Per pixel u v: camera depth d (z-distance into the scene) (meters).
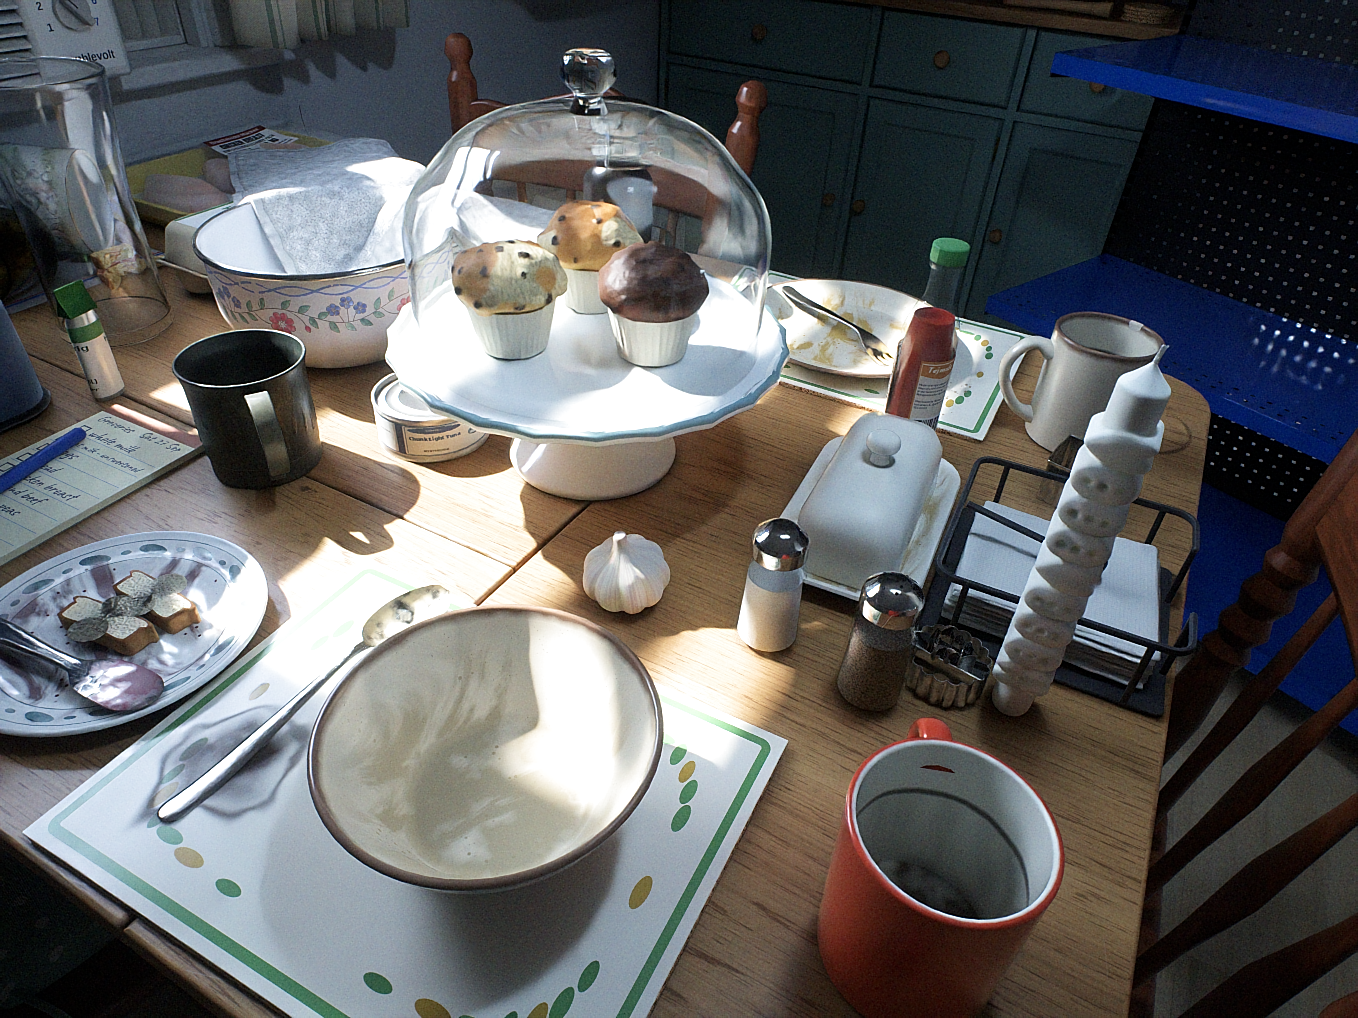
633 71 2.134
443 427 0.666
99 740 0.466
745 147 1.058
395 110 1.539
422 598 0.543
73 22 0.976
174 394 0.741
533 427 0.536
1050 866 0.334
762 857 0.431
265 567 0.578
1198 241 1.659
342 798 0.382
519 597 0.567
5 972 0.619
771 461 0.705
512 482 0.665
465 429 0.679
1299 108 1.139
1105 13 1.692
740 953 0.394
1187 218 1.660
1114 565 0.582
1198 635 1.476
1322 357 1.465
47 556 0.576
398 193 0.828
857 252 2.180
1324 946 0.450
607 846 0.426
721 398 0.575
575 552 0.605
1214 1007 0.523
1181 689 0.754
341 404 0.741
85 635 0.500
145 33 1.192
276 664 0.506
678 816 0.441
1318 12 1.404
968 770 0.375
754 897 0.415
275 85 1.305
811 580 0.571
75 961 0.647
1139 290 1.655
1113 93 1.752
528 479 0.659
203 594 0.547
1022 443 0.746
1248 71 1.306
